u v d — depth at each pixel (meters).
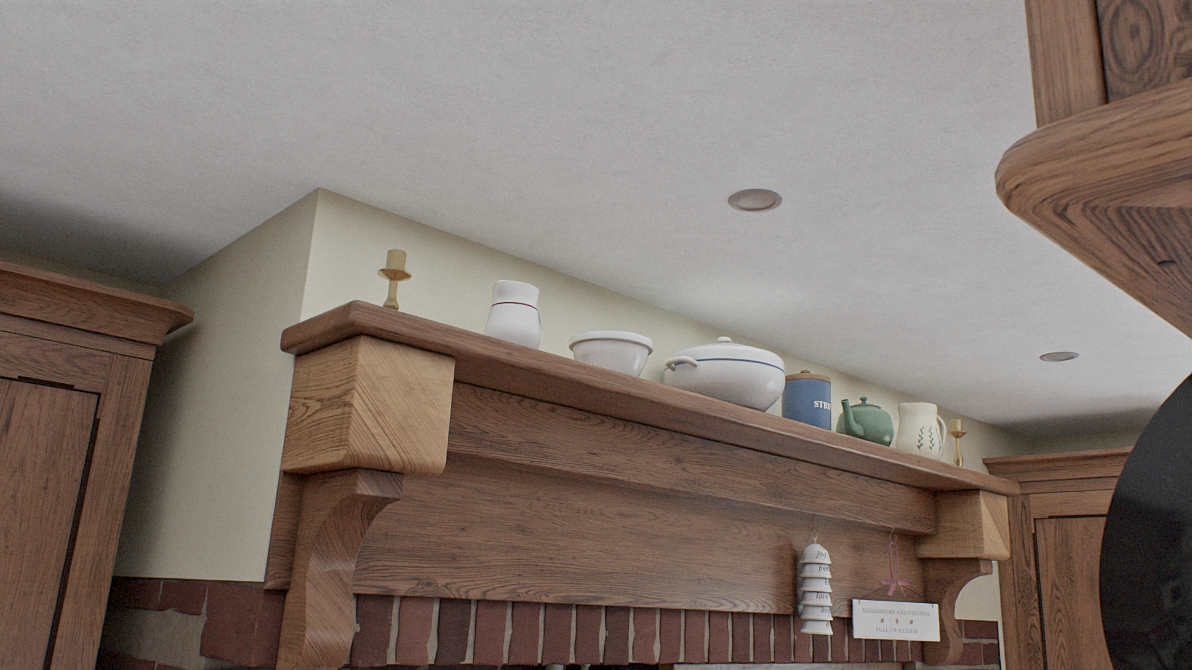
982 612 2.797
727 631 2.000
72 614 1.552
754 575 2.073
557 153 1.356
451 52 1.117
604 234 1.645
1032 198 0.466
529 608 1.649
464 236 1.685
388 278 1.427
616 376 1.569
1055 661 2.734
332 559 1.344
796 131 1.261
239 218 1.654
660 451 1.836
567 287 1.850
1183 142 0.409
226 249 1.785
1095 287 1.782
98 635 1.573
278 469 1.379
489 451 1.551
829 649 2.245
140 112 1.297
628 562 1.816
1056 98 0.475
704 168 1.380
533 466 1.619
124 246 1.821
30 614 1.519
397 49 1.117
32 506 1.547
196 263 1.898
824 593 2.120
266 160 1.424
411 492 1.512
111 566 1.605
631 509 1.847
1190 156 0.415
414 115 1.268
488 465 1.627
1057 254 1.633
